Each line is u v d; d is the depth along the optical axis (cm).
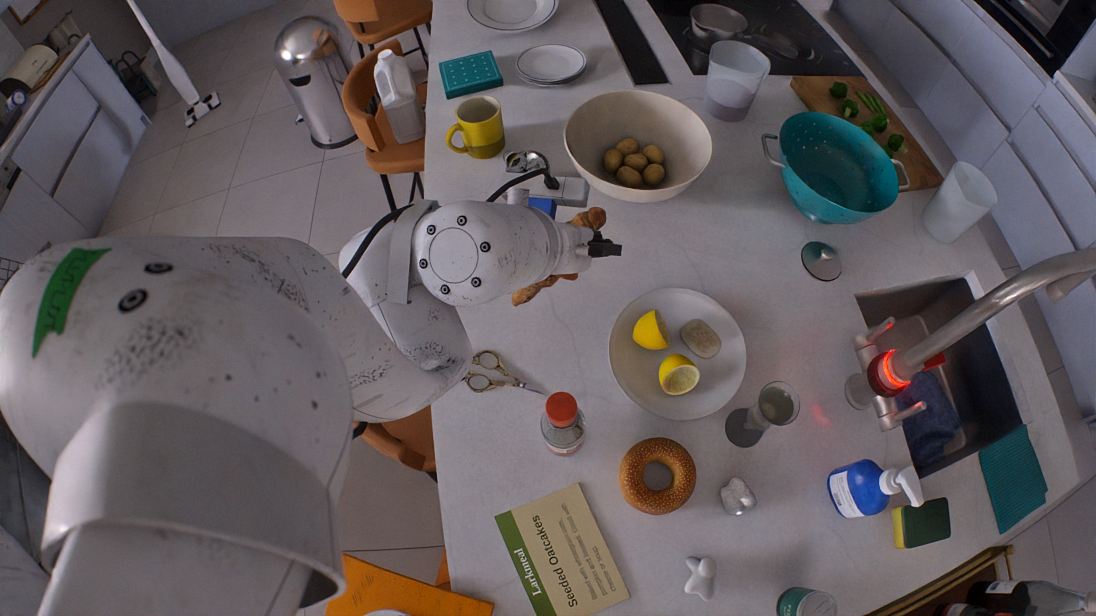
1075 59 114.1
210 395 7.8
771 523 56.8
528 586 54.3
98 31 220.8
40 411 6.7
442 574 133.3
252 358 9.0
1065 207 139.0
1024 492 52.7
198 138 235.1
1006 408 66.6
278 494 8.3
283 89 247.8
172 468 6.3
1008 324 67.8
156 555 5.8
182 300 8.4
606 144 84.2
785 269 74.0
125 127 223.2
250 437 8.3
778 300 71.5
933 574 50.5
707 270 74.2
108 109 204.0
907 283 72.7
